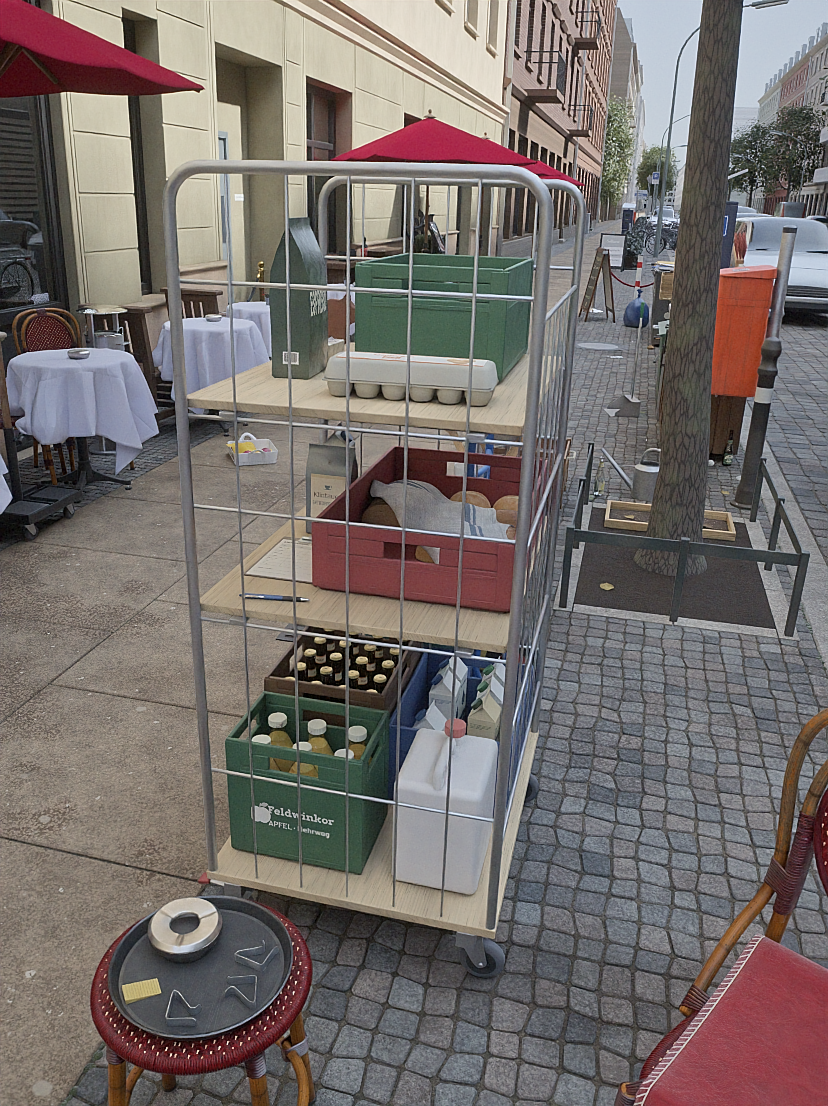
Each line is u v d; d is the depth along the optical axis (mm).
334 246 11480
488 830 1998
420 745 1958
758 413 4874
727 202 7524
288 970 1353
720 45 3376
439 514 2064
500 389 1723
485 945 1907
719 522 4776
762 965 1326
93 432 4567
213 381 6041
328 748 2030
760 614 3728
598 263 12700
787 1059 1184
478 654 3003
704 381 3838
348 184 1368
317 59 9587
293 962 1398
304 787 1814
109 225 6231
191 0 6910
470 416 1501
